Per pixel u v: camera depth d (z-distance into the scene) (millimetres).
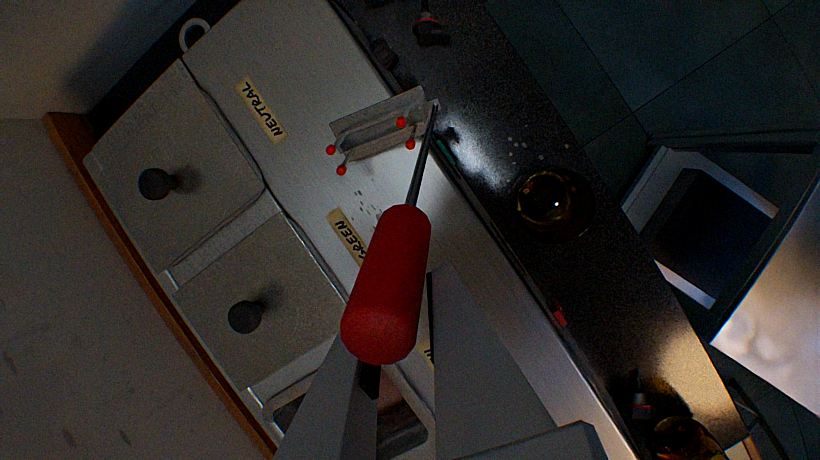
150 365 466
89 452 349
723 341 558
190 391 493
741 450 485
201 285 354
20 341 350
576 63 1258
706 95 1204
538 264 496
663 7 1188
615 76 1244
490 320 326
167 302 519
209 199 340
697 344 478
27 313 371
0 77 402
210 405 506
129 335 465
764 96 1171
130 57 537
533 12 1256
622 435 323
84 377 389
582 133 1285
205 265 361
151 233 355
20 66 413
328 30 314
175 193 345
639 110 1246
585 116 1276
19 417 310
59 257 438
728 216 1018
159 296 514
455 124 489
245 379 360
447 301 102
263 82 328
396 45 487
